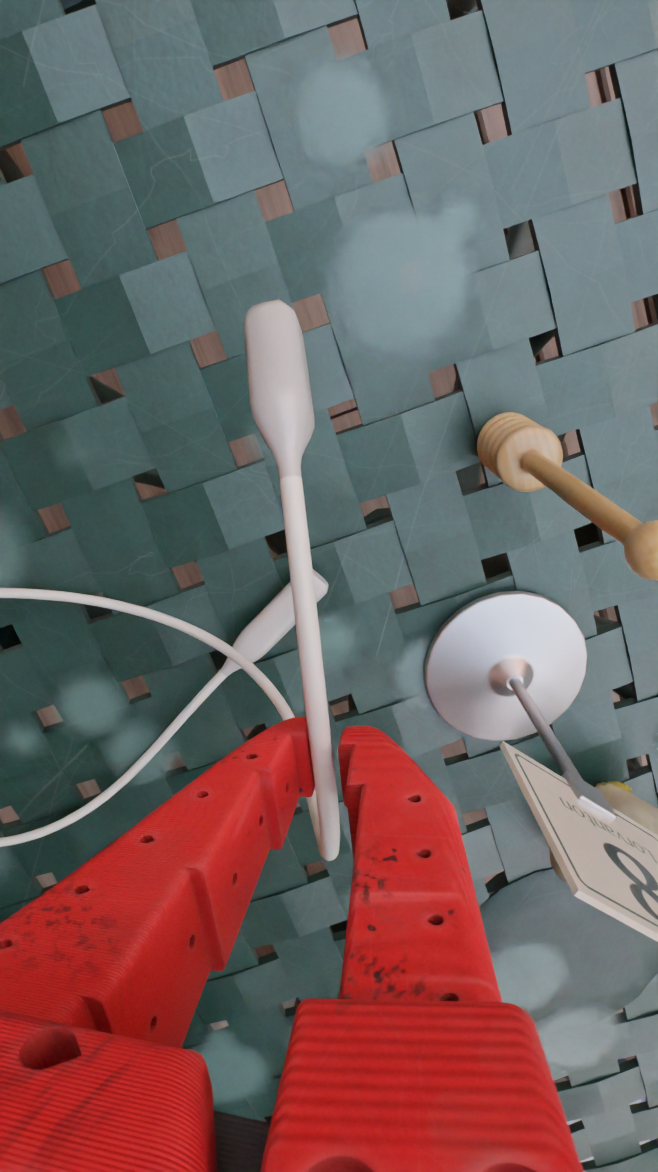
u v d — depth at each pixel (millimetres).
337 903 327
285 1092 52
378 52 221
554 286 246
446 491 268
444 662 282
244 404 253
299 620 112
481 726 293
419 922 80
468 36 221
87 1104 52
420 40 220
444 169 233
